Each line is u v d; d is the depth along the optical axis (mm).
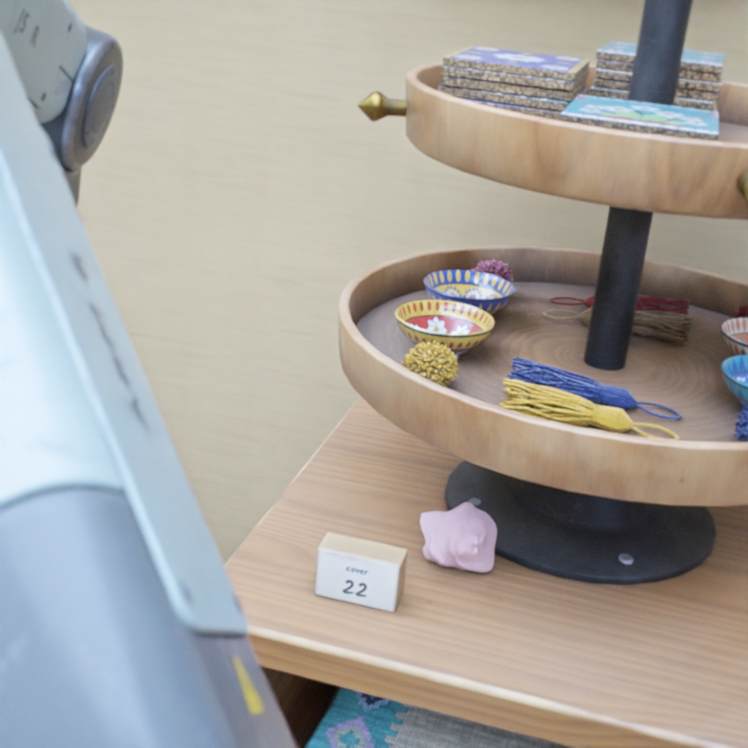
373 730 860
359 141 1088
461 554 778
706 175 617
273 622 719
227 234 1164
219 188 1148
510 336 883
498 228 1079
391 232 1112
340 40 1058
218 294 1193
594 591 786
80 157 558
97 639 152
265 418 1232
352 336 764
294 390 1209
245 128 1117
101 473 164
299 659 708
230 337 1208
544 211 1061
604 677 696
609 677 696
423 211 1095
